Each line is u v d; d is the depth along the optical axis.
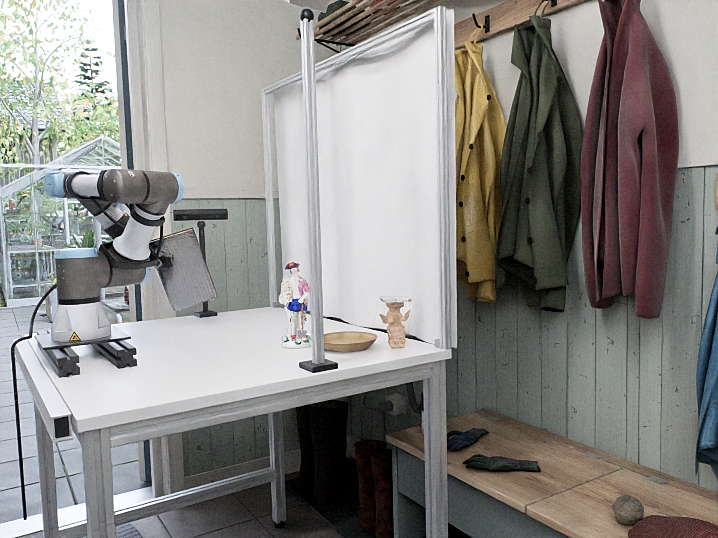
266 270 2.530
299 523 2.191
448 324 1.372
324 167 1.852
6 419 3.486
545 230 1.568
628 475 1.463
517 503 1.346
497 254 1.669
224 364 1.284
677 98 1.400
